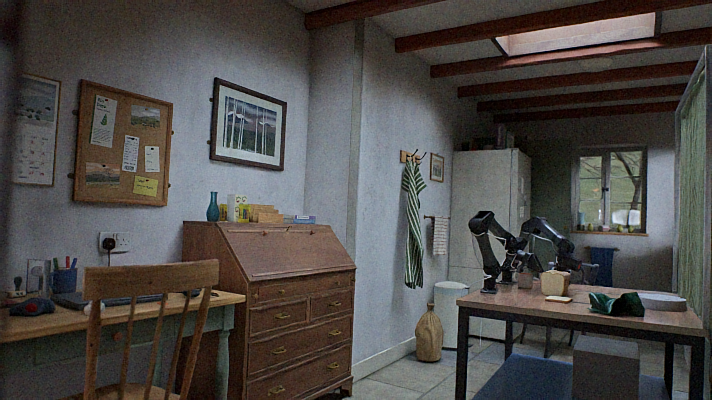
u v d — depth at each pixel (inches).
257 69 109.17
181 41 91.15
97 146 77.02
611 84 172.19
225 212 97.91
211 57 97.54
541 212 185.82
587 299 90.76
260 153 109.91
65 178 73.10
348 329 109.94
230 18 101.75
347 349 109.70
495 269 95.63
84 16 75.03
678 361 150.96
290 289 91.64
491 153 172.24
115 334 57.84
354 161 120.09
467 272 174.51
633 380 85.97
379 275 132.56
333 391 114.06
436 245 159.99
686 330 67.38
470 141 199.47
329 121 121.99
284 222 110.99
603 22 132.20
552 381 99.77
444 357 146.57
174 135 90.20
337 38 122.15
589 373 89.72
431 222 164.29
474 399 87.88
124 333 59.98
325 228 114.46
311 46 126.63
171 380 55.85
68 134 73.38
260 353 84.67
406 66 145.31
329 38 123.54
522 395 90.84
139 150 83.56
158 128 86.73
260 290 84.45
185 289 54.30
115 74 79.80
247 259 85.11
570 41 136.57
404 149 145.09
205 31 96.06
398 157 141.67
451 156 180.25
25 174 68.00
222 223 87.32
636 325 70.60
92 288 46.22
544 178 185.84
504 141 177.66
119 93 79.89
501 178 169.79
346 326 109.18
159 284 51.25
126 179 81.53
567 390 94.49
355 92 119.97
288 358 91.42
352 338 111.52
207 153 97.15
